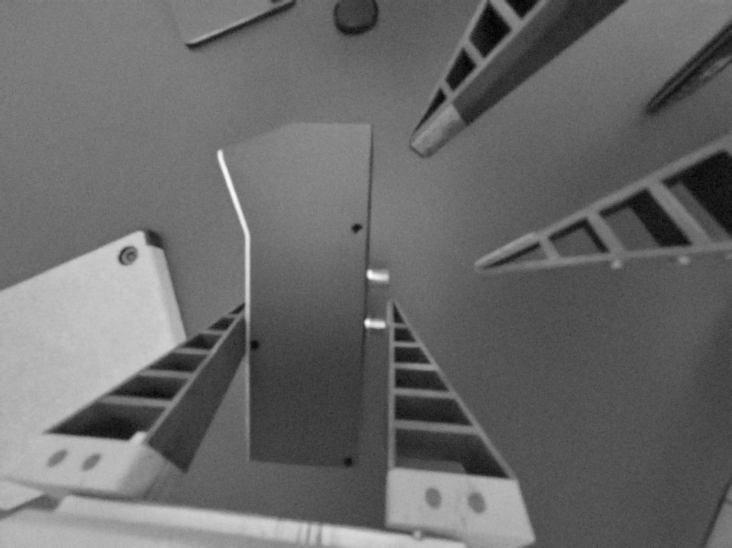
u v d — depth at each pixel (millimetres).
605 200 67
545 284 251
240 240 286
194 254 287
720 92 278
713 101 277
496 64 87
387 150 295
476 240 266
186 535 63
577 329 241
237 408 250
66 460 80
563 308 245
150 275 266
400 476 76
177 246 291
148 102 337
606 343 236
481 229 268
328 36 337
